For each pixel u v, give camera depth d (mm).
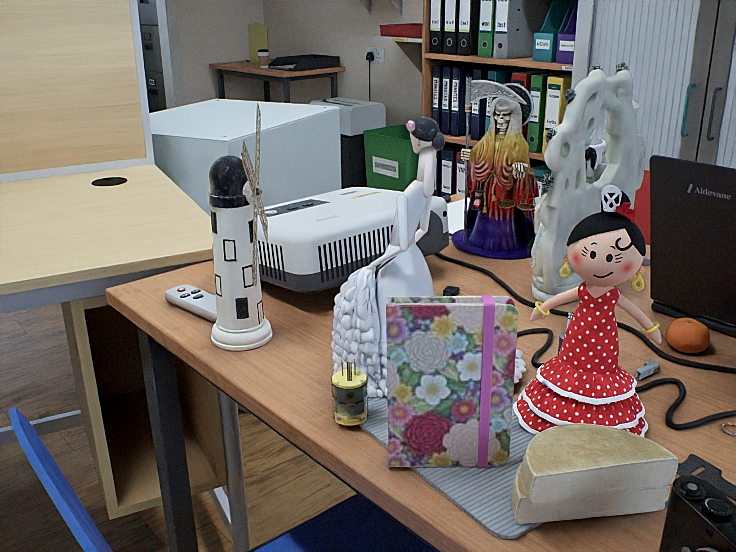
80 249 1212
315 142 2204
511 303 631
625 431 639
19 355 2448
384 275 784
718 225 862
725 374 838
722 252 876
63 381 2283
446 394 646
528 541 589
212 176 848
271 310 1022
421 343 628
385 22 3958
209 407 1340
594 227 668
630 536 592
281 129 2024
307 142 2162
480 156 1178
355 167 3865
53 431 1893
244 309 900
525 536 595
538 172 3054
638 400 729
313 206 1144
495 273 1145
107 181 1636
